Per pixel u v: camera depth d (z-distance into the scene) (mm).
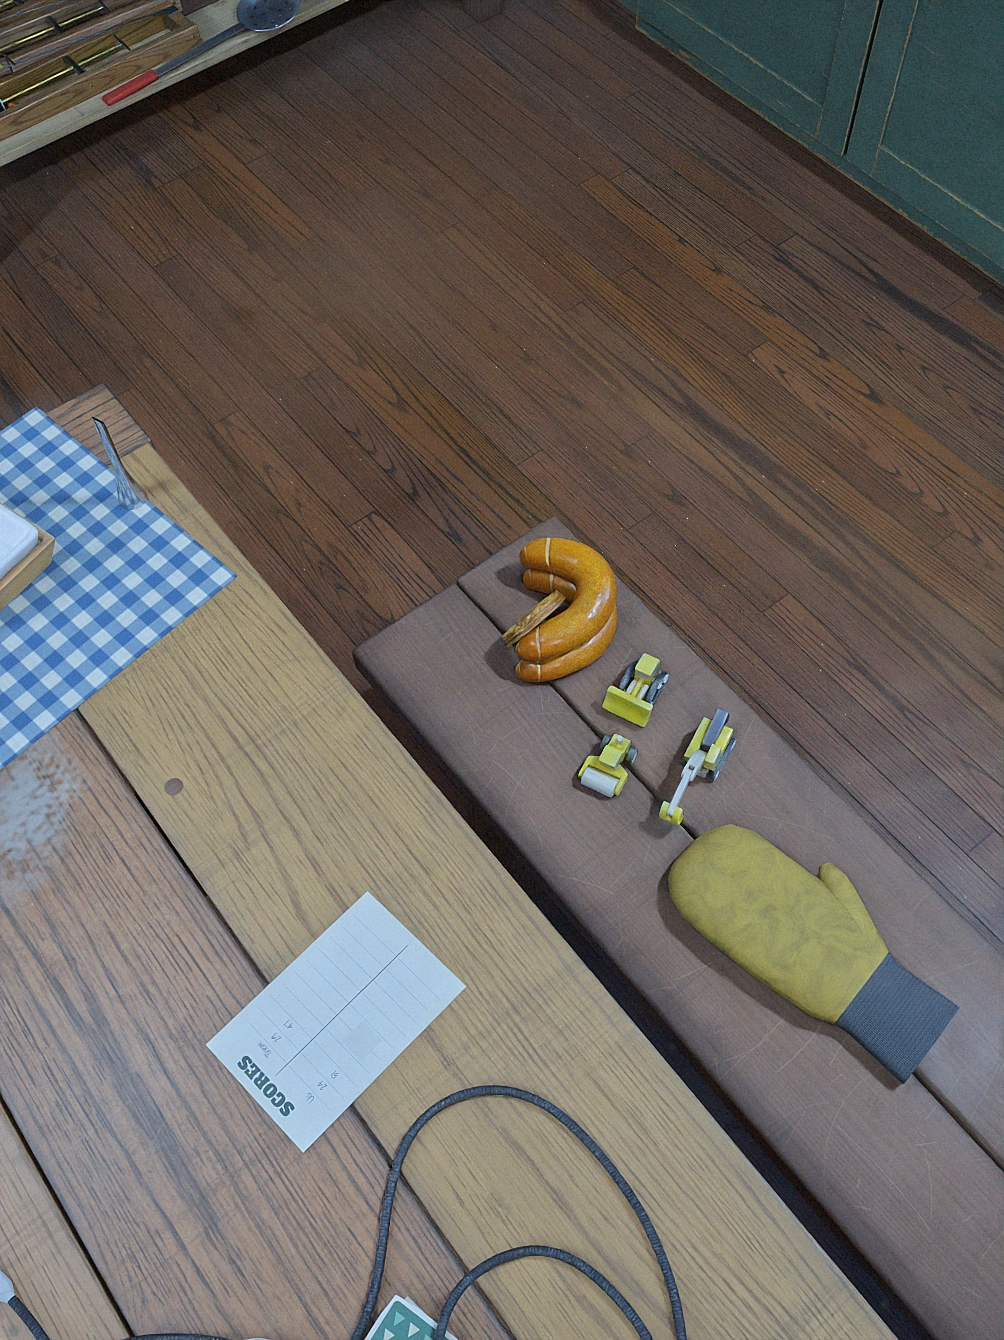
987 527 1975
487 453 2083
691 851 1213
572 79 2568
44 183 2459
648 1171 805
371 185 2425
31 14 2376
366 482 2060
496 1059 844
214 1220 799
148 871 920
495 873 910
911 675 1847
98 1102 838
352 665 1886
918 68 2057
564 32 2647
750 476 2041
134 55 2281
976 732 1797
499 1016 858
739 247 2307
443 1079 838
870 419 2093
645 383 2149
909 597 1915
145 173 2464
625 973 1186
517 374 2168
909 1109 1115
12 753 971
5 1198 810
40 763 967
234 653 1011
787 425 2092
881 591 1922
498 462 2072
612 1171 800
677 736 1307
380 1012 861
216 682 998
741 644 1883
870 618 1899
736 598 1924
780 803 1265
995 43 1917
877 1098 1120
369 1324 767
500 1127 822
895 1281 1047
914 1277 1048
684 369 2162
